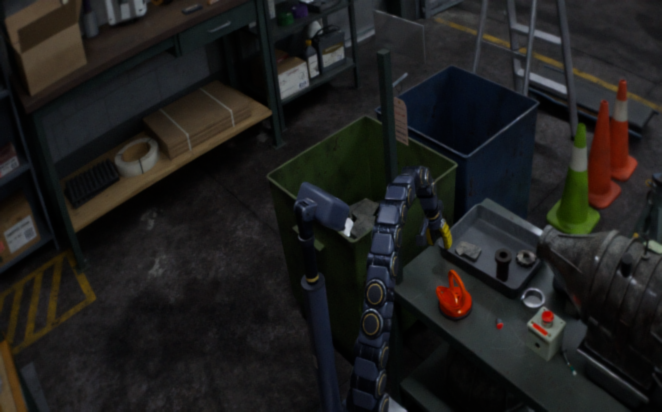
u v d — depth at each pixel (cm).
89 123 365.9
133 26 330.7
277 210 248.1
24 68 272.3
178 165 348.0
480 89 287.9
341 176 270.4
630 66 425.1
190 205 357.0
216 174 379.0
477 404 205.7
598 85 405.9
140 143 362.1
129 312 292.7
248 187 362.5
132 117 386.5
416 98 288.1
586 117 361.8
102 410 246.4
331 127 403.0
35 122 279.2
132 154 363.1
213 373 256.9
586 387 158.3
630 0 537.6
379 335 132.5
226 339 271.4
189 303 292.5
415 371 227.0
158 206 361.4
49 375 264.8
